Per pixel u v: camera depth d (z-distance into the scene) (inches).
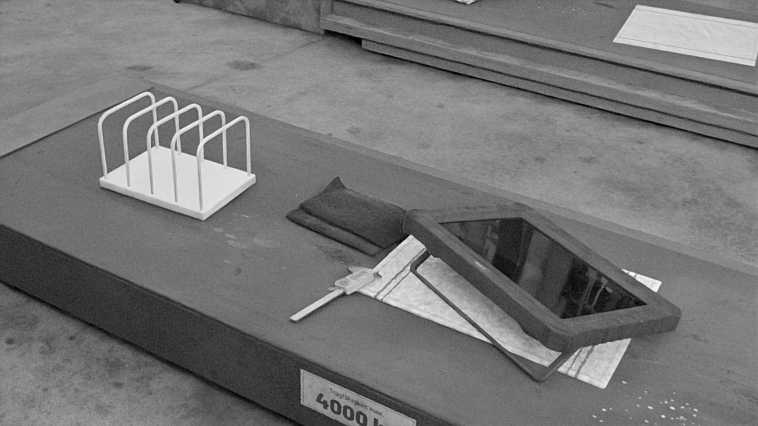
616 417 49.65
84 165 72.36
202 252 62.19
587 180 87.46
